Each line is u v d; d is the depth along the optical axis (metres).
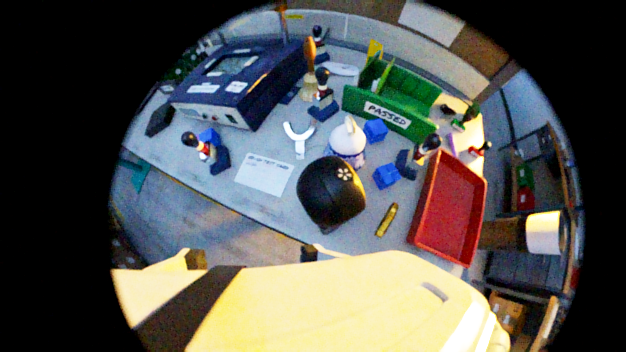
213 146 0.245
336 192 0.159
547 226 0.399
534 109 1.032
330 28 0.298
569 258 0.428
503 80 0.234
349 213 0.176
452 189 0.329
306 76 0.259
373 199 0.310
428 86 0.282
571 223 0.457
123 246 0.778
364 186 0.310
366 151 0.317
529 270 0.772
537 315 0.718
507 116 1.684
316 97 0.250
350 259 0.081
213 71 0.217
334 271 0.065
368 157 0.316
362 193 0.175
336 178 0.158
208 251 1.066
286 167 0.296
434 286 0.061
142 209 0.964
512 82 1.378
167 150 0.262
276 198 0.290
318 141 0.308
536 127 1.071
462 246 0.319
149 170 1.002
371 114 0.301
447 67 0.314
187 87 0.184
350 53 0.346
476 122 0.375
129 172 0.929
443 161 0.324
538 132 0.802
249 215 0.282
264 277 0.051
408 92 0.328
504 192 1.457
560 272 0.479
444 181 0.328
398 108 0.255
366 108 0.288
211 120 0.269
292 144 0.302
